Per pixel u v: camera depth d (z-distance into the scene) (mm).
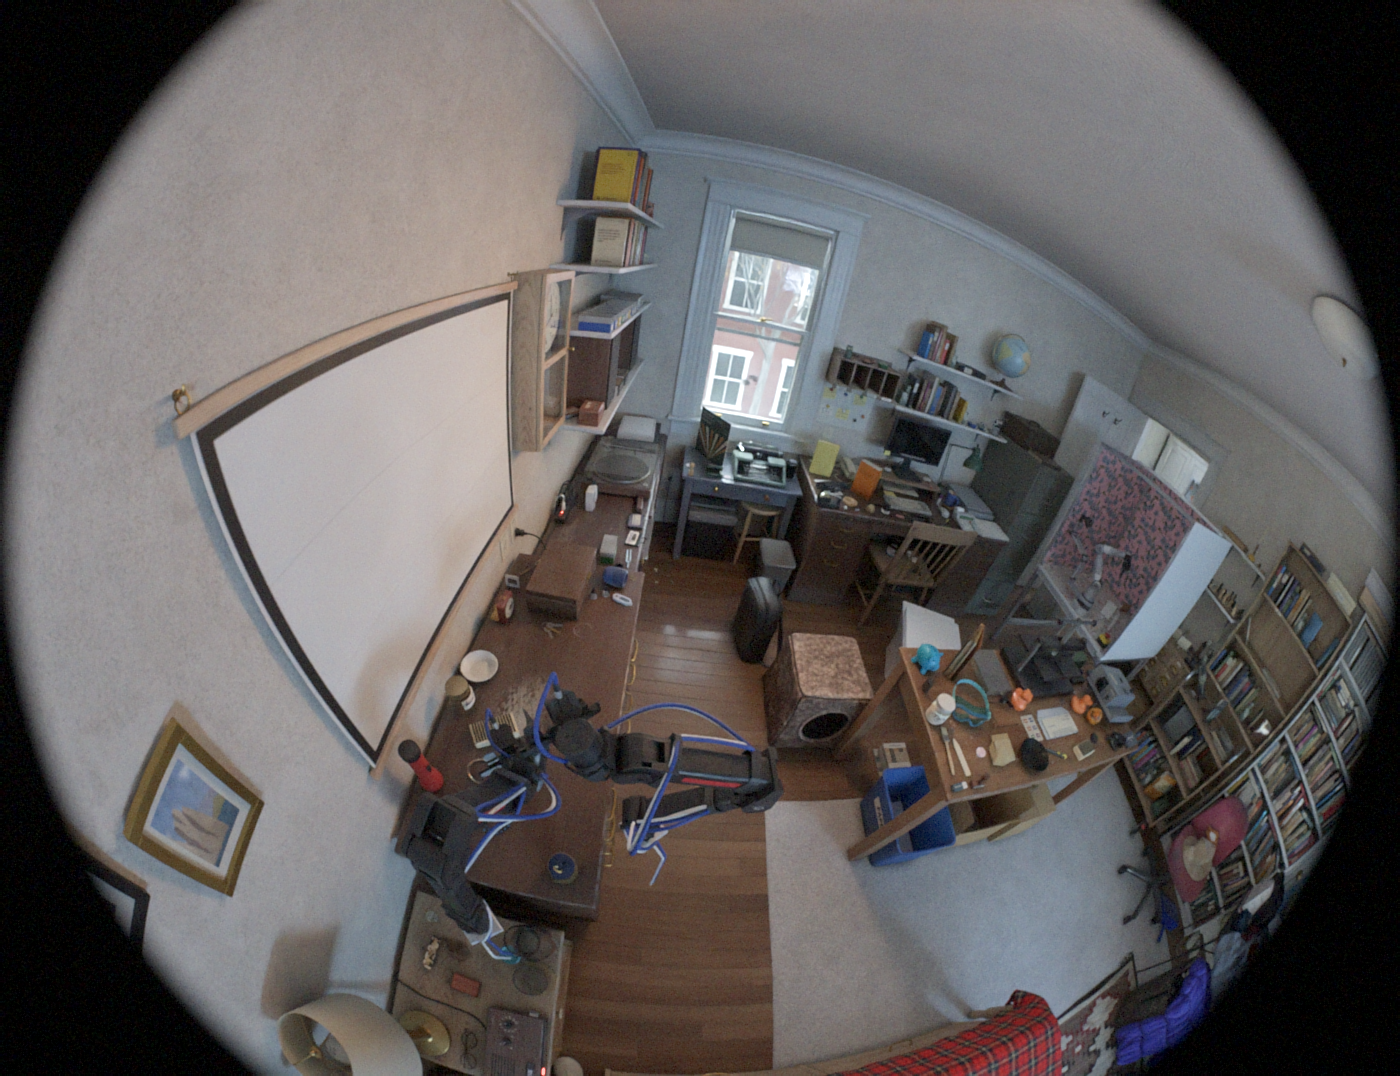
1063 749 1165
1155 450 3261
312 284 379
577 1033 766
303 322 389
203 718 252
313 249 351
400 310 603
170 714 195
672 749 626
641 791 1698
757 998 975
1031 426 2520
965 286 2285
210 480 275
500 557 1428
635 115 1477
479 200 735
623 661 1254
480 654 1145
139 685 154
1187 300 956
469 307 848
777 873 1444
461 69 422
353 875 498
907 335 2530
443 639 983
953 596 2882
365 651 648
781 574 2730
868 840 1413
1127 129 340
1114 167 539
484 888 847
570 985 935
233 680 321
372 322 525
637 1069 670
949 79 604
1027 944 998
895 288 2358
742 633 2371
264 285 291
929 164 1353
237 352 285
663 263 2347
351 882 483
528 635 1260
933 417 2610
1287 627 801
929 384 2503
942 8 316
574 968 999
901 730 2126
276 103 142
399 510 744
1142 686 2004
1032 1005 527
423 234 596
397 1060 173
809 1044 783
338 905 416
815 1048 764
